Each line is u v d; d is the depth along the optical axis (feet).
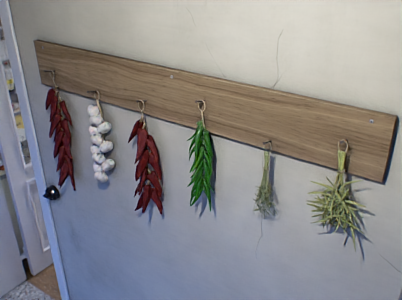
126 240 6.138
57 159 6.349
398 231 3.693
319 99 3.619
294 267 4.525
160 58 4.463
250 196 4.491
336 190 3.741
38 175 6.772
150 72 4.529
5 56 14.707
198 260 5.389
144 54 4.568
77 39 5.079
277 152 4.086
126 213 5.881
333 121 3.571
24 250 10.857
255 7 3.645
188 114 4.453
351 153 3.590
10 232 10.322
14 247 10.533
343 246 4.074
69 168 5.926
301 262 4.445
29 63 5.816
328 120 3.593
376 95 3.355
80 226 6.719
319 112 3.611
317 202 3.905
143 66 4.552
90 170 5.973
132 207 5.749
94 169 5.551
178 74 4.322
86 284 7.362
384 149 3.417
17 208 10.202
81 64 5.110
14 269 10.710
